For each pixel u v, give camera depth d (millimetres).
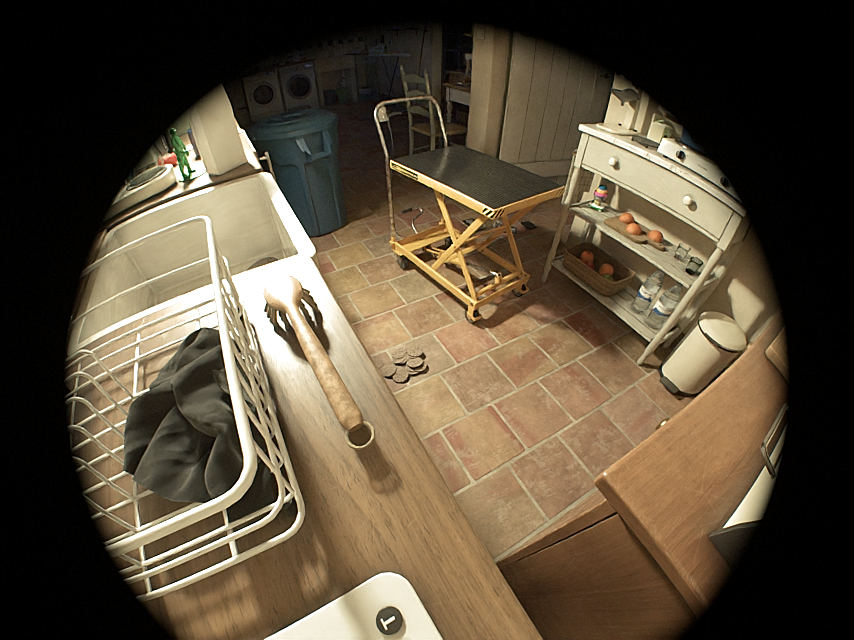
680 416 353
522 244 2154
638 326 1447
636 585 344
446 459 1224
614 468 317
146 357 355
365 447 268
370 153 3341
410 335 1625
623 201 1493
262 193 759
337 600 201
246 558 211
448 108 2609
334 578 224
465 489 1156
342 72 5046
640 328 1439
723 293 1240
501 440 1272
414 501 260
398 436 295
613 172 1204
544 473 1190
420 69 4109
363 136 3794
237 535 173
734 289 1186
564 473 1189
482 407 1367
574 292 1842
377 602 201
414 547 239
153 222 663
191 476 237
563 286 1875
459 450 1246
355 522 249
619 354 1551
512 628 205
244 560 229
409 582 224
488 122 2060
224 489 214
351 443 291
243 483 143
